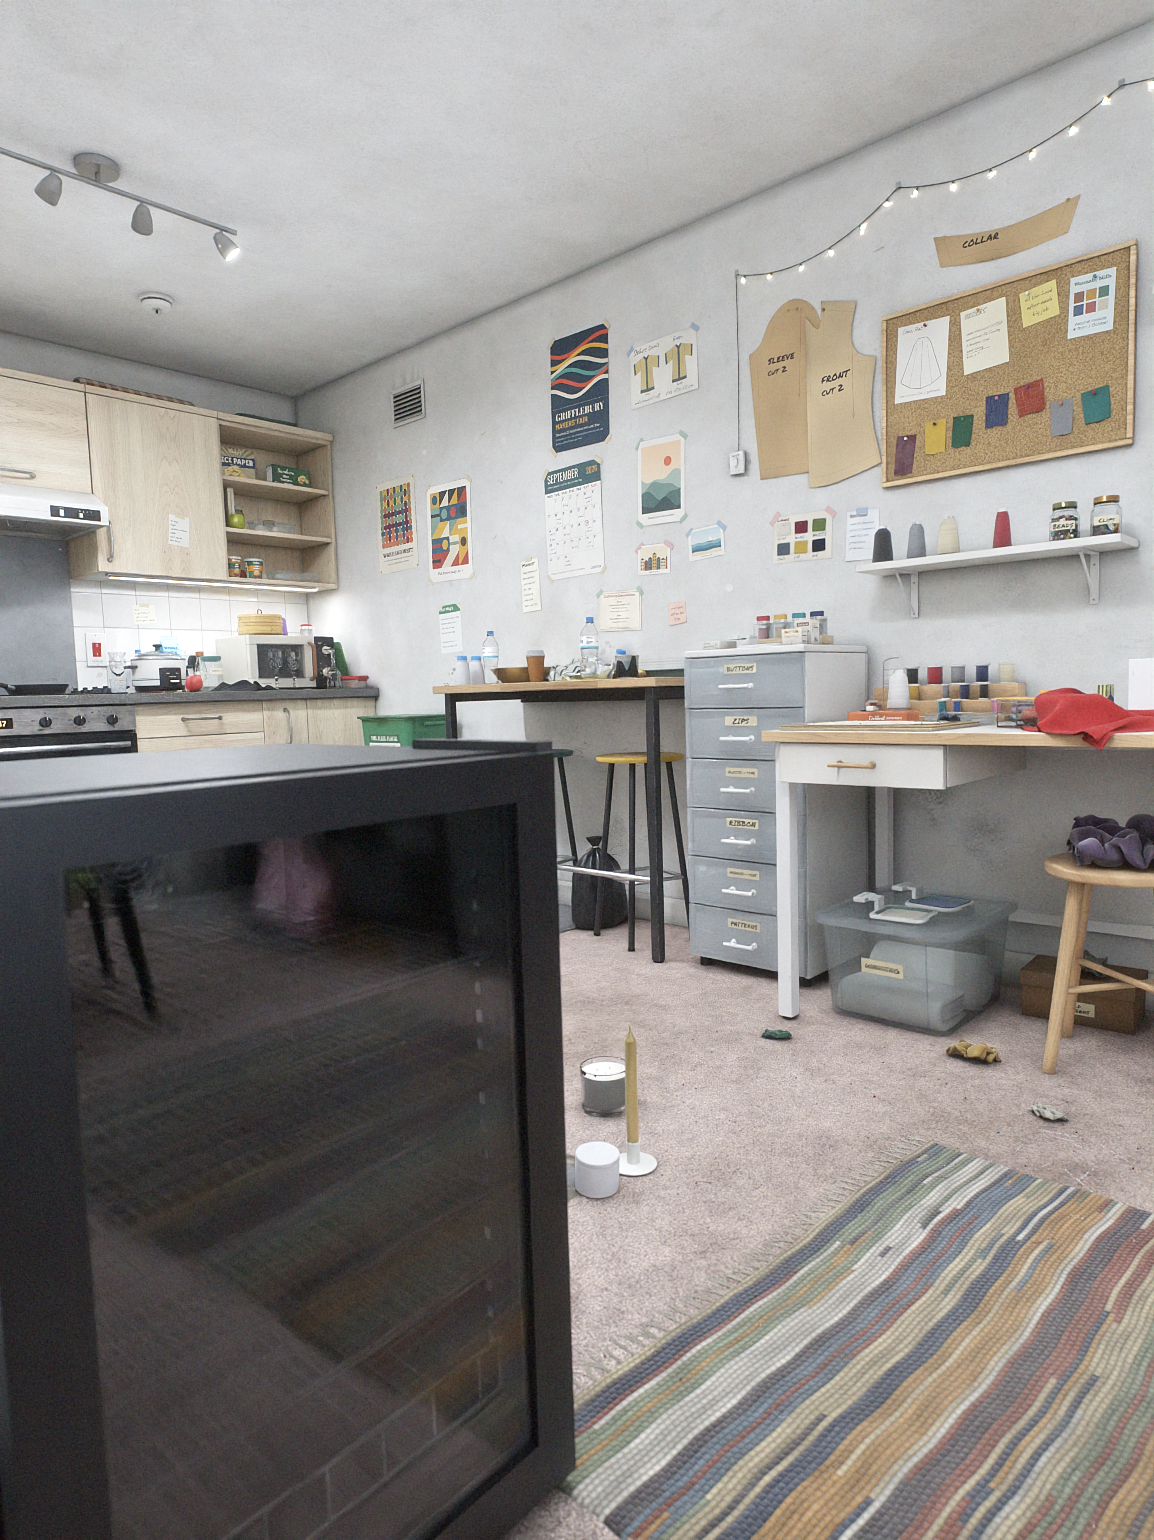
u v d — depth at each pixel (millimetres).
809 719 2634
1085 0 2191
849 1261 1416
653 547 3412
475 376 3969
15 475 3687
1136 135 2308
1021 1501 995
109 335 3997
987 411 2583
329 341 4140
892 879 2852
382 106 2504
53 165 2730
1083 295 2402
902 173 2698
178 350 4191
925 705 2642
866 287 2798
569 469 3654
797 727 2367
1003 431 2561
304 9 2143
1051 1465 1039
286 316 3856
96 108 2476
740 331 3097
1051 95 2426
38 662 4063
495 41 2268
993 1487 1012
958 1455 1055
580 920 3418
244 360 4339
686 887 3235
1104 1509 982
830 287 2874
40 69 2318
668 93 2487
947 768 2113
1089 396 2413
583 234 3241
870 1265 1405
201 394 4547
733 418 3143
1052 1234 1469
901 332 2725
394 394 4340
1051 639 2538
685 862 3237
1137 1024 2324
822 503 2953
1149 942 2441
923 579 2758
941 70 2427
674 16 2202
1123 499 2395
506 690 3318
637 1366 1210
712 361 3179
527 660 3573
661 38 2275
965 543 2668
